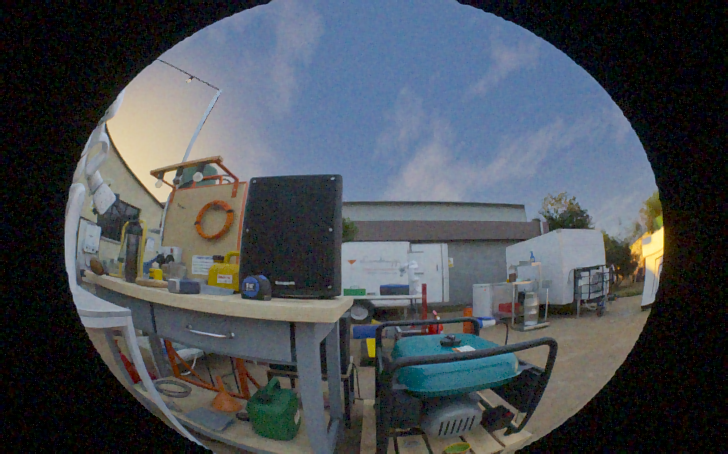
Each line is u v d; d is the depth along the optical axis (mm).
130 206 3157
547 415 609
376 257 5569
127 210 3120
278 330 525
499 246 7162
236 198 1147
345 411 980
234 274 860
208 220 1125
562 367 1290
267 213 748
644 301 1405
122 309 351
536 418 642
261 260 723
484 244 7187
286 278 714
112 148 2187
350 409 1055
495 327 3736
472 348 760
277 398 655
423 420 590
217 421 525
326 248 738
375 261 5549
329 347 887
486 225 7031
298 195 764
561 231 3595
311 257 730
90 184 411
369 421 875
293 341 563
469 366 610
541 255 4164
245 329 525
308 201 761
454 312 6554
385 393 523
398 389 604
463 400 619
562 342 1997
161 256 1016
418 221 7095
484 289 4754
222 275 848
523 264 3911
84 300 227
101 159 401
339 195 780
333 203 761
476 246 7180
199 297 490
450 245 7205
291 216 757
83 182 1562
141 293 489
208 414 562
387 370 541
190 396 701
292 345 551
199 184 8019
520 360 706
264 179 774
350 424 956
